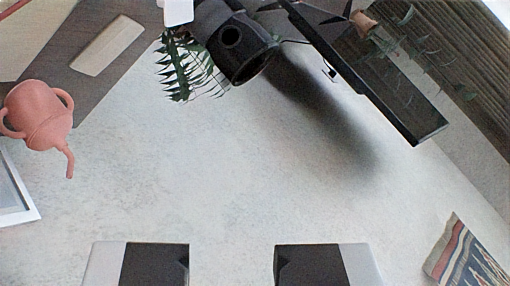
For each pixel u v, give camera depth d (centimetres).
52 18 95.5
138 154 150.9
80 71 114.2
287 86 284.2
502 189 452.6
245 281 145.2
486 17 418.9
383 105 235.5
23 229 105.9
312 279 10.6
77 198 122.6
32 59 100.6
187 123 182.5
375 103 236.3
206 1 109.4
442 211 331.0
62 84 114.8
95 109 151.1
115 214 127.9
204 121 192.1
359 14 363.9
